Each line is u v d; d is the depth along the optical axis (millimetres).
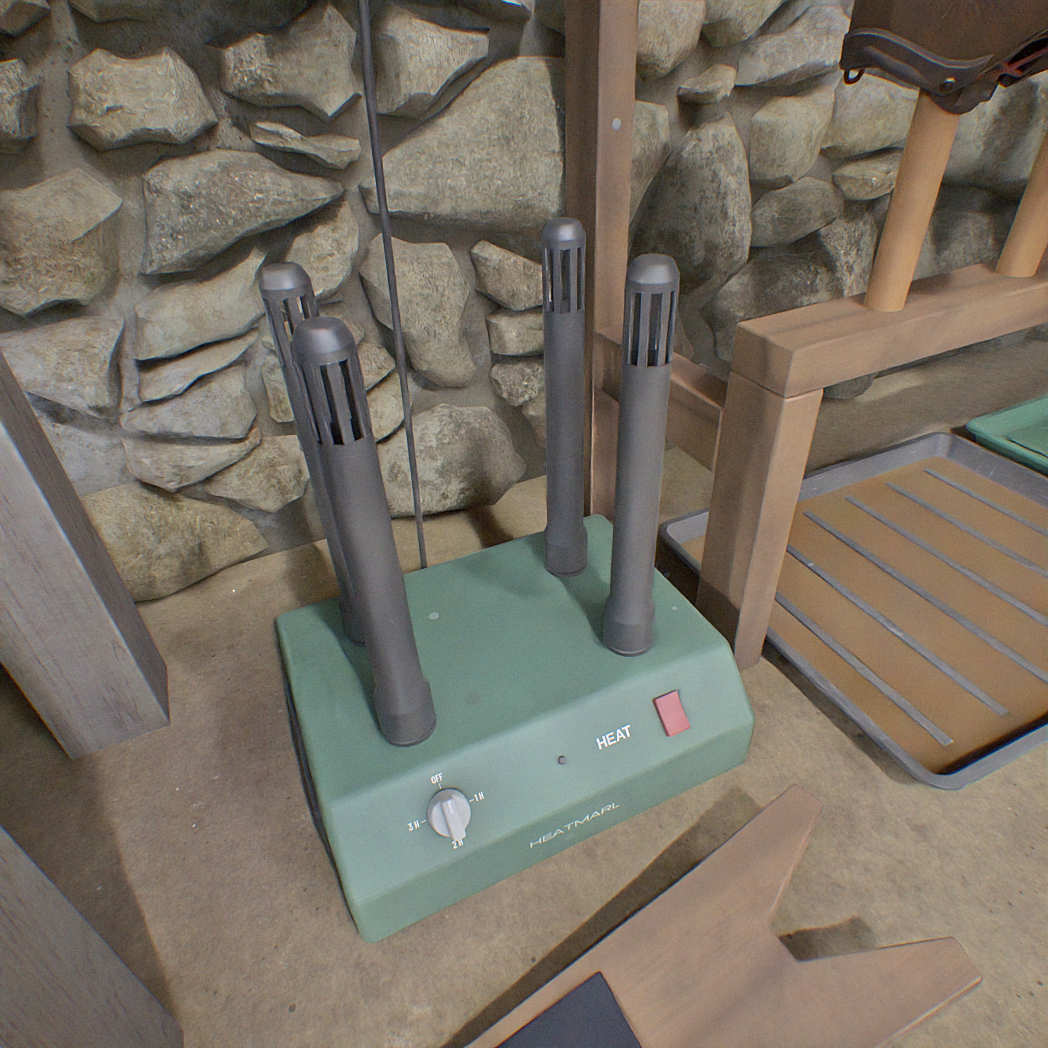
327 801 464
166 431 680
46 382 614
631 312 398
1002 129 926
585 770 513
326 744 500
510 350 818
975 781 579
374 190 677
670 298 406
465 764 489
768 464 537
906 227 492
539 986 472
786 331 506
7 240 552
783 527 584
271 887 535
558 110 680
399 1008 466
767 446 532
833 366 503
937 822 552
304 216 686
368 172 689
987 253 1073
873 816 558
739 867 463
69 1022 322
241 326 676
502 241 784
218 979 486
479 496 883
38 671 577
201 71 596
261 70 564
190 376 668
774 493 554
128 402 709
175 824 582
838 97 858
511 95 665
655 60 708
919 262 1055
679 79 772
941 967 402
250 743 643
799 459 544
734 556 613
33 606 546
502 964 484
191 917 521
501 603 612
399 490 843
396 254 709
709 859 470
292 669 562
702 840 548
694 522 844
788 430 520
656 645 562
